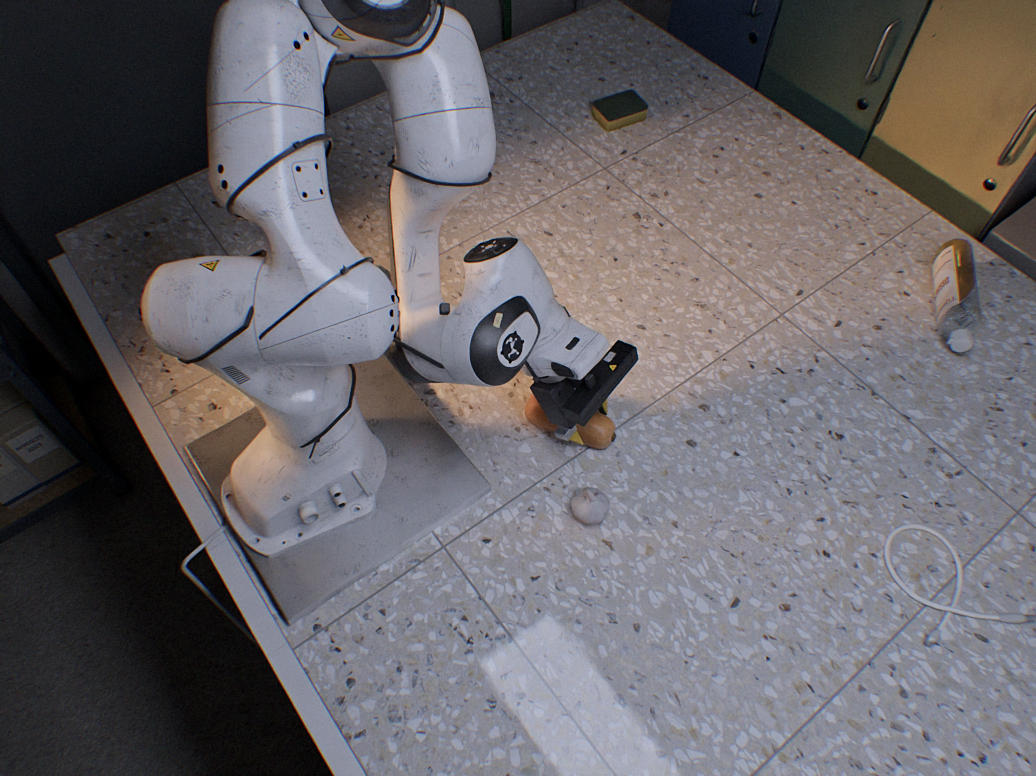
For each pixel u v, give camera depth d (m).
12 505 1.869
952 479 1.069
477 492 1.031
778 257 1.305
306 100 0.711
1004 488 1.061
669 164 1.436
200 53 1.861
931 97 1.414
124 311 1.222
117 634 1.828
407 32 0.720
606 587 0.977
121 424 2.159
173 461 1.074
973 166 1.416
